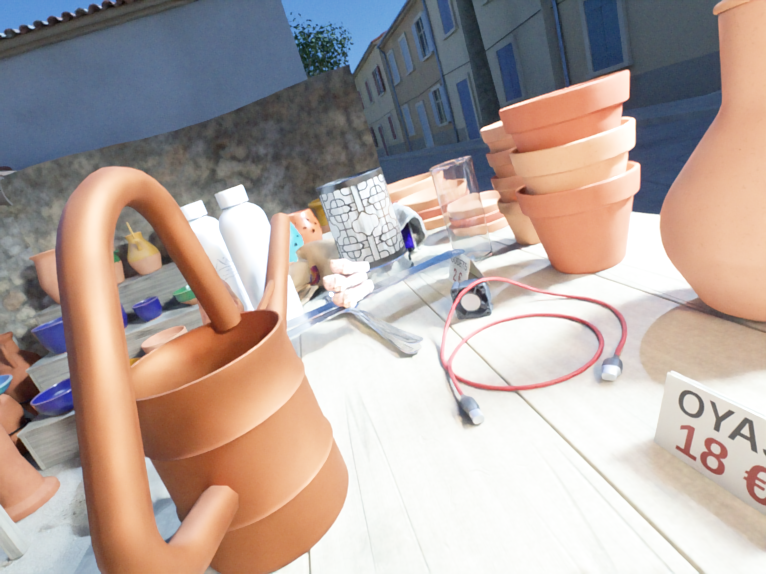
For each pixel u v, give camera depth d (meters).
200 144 2.804
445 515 0.252
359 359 0.477
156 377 0.290
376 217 0.671
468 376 0.379
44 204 2.731
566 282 0.493
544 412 0.306
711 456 0.221
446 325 0.450
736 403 0.212
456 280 0.593
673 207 0.326
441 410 0.346
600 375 0.324
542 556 0.212
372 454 0.323
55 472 2.178
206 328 0.314
